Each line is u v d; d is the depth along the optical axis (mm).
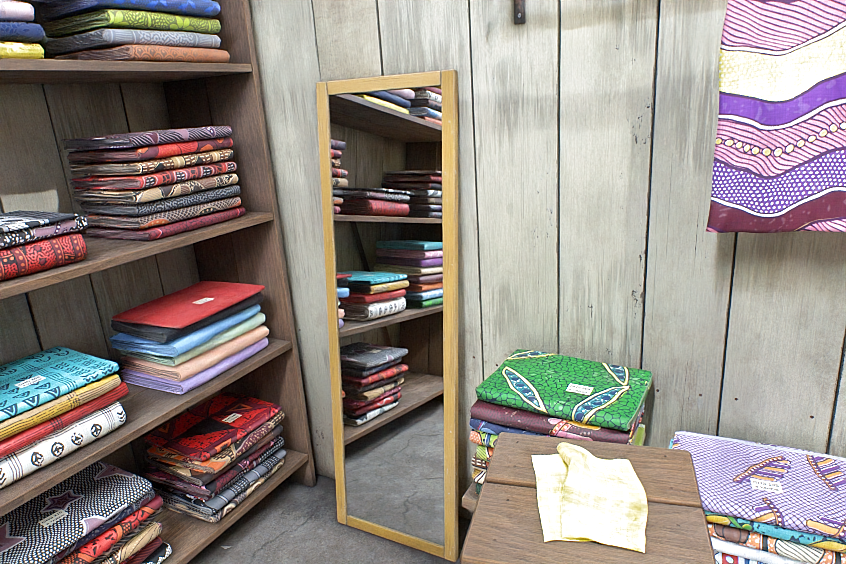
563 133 1160
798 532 929
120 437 1195
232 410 1638
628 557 708
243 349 1515
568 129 1154
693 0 991
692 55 1015
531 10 1119
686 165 1071
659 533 742
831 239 997
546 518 778
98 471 1329
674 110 1054
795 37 822
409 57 1269
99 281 1485
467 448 1509
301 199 1529
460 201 1312
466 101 1236
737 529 976
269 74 1460
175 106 1577
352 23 1308
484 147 1245
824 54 814
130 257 1176
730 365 1136
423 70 1262
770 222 902
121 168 1235
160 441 1511
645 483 837
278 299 1606
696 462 1074
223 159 1427
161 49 1197
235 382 1802
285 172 1528
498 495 834
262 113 1456
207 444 1478
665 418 1231
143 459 1644
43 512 1201
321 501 1711
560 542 739
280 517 1657
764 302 1075
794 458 1065
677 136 1064
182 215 1312
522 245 1270
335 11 1319
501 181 1250
